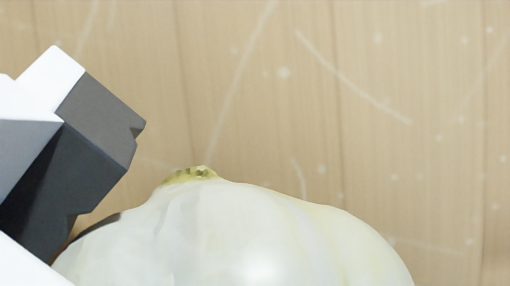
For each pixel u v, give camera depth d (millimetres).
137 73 90
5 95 55
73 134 61
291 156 92
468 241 94
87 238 66
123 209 96
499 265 94
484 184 91
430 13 84
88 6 87
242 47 87
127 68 90
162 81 90
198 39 88
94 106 68
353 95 88
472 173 90
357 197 93
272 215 62
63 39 89
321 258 61
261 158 92
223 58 88
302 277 58
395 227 94
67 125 61
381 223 94
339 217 70
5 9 88
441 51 86
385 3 84
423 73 87
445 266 95
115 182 64
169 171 94
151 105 91
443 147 90
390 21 85
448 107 88
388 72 87
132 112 74
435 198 92
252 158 92
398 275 66
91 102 68
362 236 67
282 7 85
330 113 89
